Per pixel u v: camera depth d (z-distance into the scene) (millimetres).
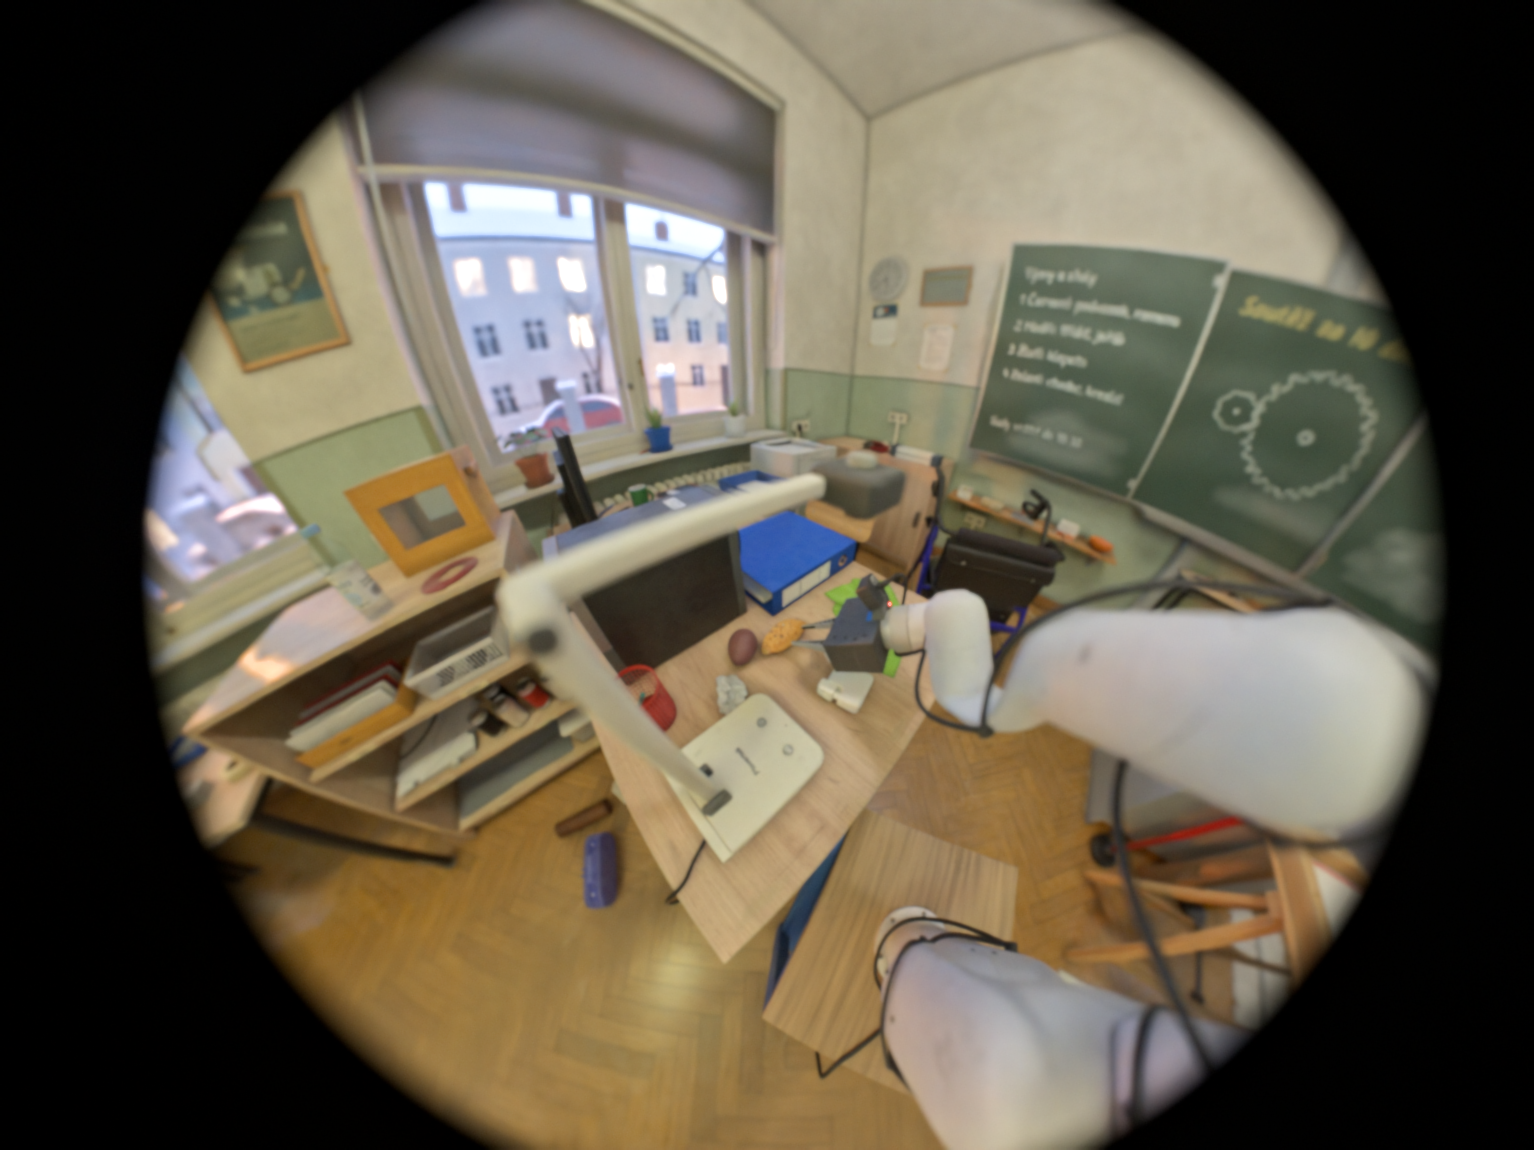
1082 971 308
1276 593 54
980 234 951
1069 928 413
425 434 557
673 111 473
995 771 888
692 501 429
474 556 502
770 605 643
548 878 537
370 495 309
